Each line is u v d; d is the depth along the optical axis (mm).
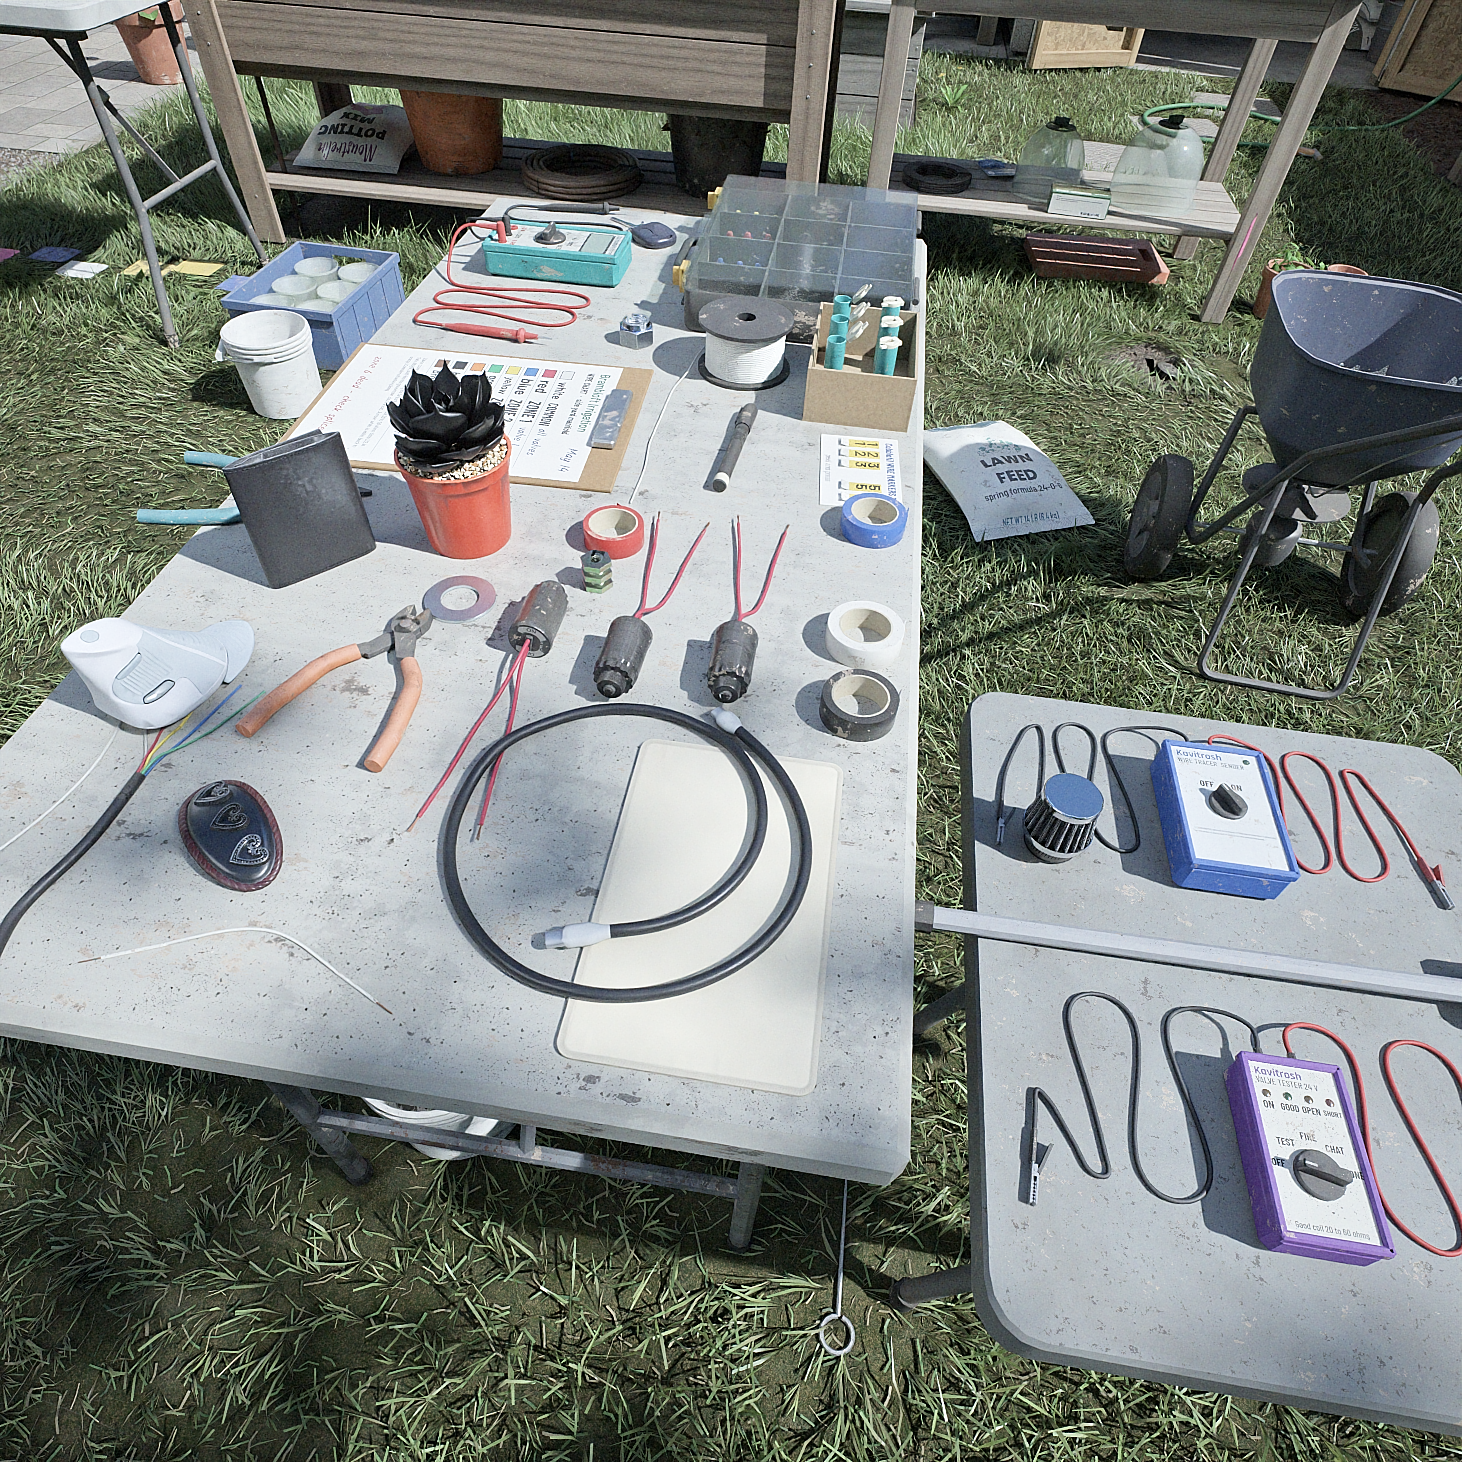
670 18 2396
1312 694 1742
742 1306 1053
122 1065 1201
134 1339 999
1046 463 2134
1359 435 1530
